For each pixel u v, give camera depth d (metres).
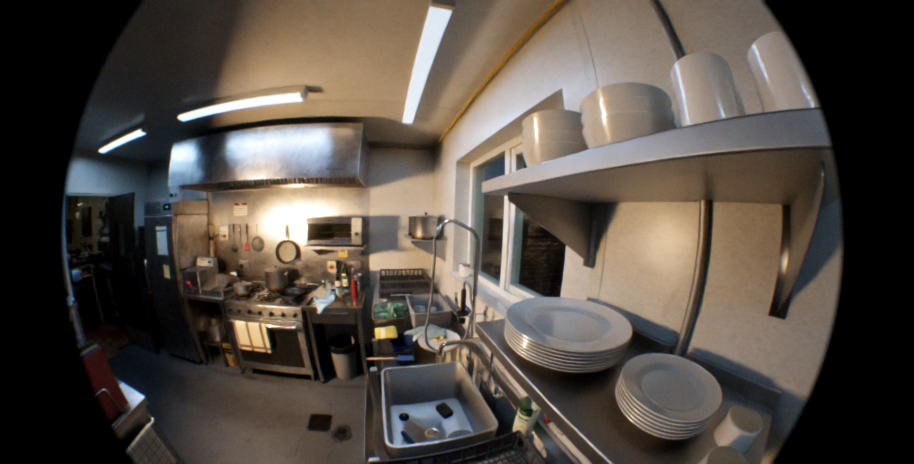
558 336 0.370
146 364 0.737
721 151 0.080
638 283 0.395
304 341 1.696
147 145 0.870
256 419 1.065
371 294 2.517
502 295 1.257
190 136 1.180
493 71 0.979
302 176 1.504
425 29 0.670
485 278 1.503
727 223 0.203
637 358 0.258
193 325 1.306
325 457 0.978
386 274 2.384
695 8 0.122
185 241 1.367
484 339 0.481
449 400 1.157
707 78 0.086
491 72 0.997
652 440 0.136
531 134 0.413
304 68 0.894
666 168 0.147
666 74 0.265
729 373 0.148
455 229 1.791
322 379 1.790
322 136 1.515
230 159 1.276
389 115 1.686
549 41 0.602
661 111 0.191
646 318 0.363
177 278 1.212
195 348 1.290
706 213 0.235
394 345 2.015
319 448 1.041
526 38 0.693
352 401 1.645
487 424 0.777
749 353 0.126
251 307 1.534
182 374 1.021
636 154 0.158
